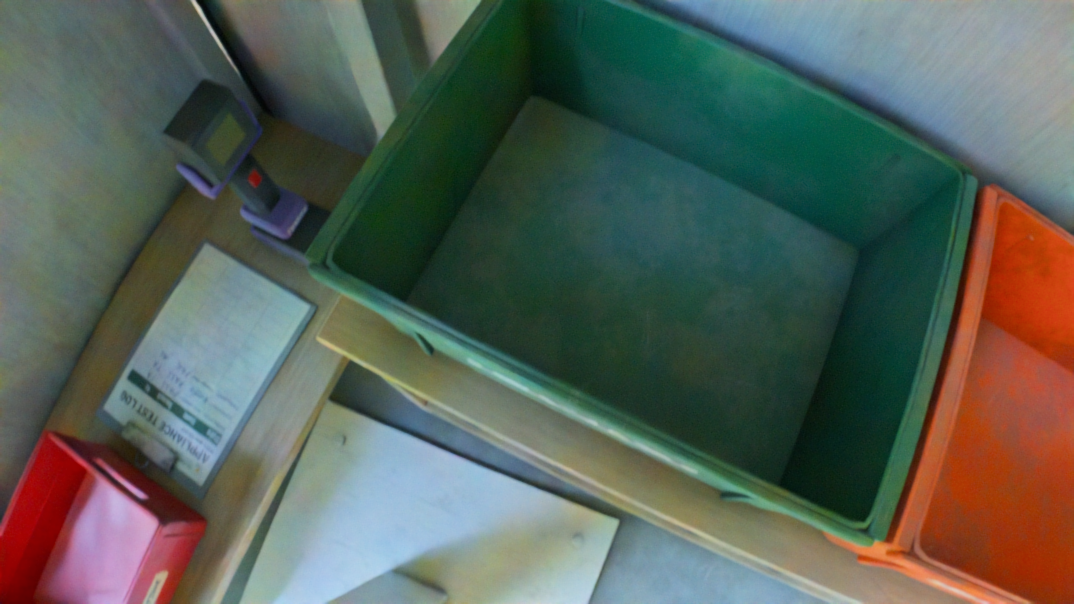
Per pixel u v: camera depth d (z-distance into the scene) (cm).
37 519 68.0
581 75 50.4
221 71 80.7
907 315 39.0
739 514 46.5
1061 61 30.5
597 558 90.6
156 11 66.1
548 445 47.6
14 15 50.3
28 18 52.1
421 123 38.8
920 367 34.8
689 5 44.0
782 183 50.3
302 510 91.0
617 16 42.7
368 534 90.4
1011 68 33.4
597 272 51.2
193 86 83.6
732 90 43.9
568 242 51.9
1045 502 46.5
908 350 36.8
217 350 82.6
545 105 55.6
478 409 48.2
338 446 94.0
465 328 49.5
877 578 45.2
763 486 32.7
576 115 55.4
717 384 48.9
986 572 44.7
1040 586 44.3
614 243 52.0
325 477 92.6
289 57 81.9
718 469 32.8
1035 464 47.5
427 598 80.5
